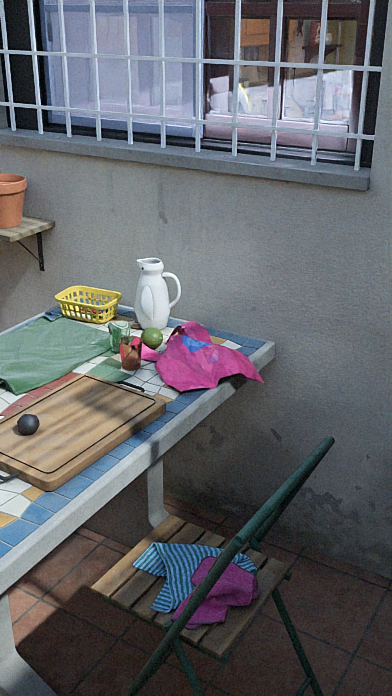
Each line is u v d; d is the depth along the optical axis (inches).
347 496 91.41
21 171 99.86
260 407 93.39
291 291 84.82
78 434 66.64
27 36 95.65
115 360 82.77
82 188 95.39
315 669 80.14
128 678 79.08
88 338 87.77
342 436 88.51
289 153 83.16
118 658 81.47
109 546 98.11
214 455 100.58
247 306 88.76
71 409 70.69
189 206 87.82
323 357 85.84
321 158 80.98
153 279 87.36
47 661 81.10
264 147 86.07
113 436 66.34
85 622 86.17
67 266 101.91
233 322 90.71
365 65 72.93
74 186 95.97
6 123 102.84
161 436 68.73
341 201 77.66
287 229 82.17
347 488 90.96
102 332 89.19
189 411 72.75
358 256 78.94
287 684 78.39
